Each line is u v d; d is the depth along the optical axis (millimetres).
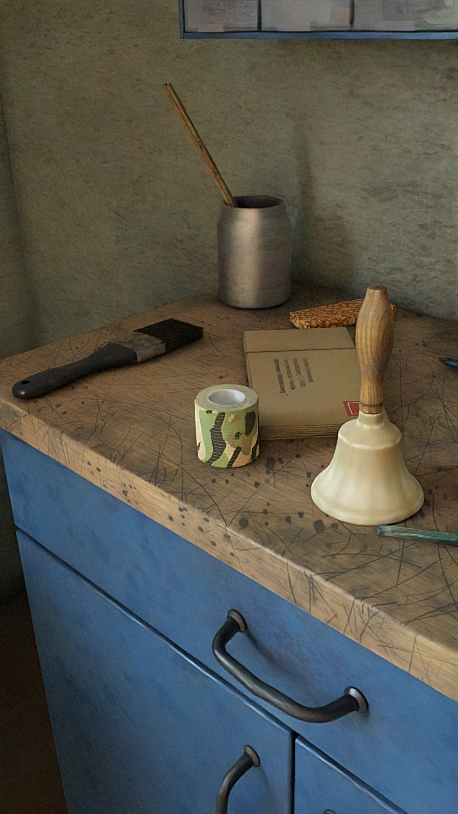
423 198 890
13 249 1538
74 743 1019
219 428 617
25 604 1708
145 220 1256
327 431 670
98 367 799
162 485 612
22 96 1382
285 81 971
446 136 845
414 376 777
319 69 930
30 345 1631
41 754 1352
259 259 931
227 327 911
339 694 582
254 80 1005
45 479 816
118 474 645
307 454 648
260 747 688
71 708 983
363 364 540
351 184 953
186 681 744
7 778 1314
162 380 786
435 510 571
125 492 646
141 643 785
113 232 1326
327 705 558
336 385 733
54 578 885
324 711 554
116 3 1136
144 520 700
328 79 926
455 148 842
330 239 1004
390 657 483
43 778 1312
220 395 646
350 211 967
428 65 832
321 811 653
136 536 719
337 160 956
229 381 779
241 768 690
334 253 1007
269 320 928
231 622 636
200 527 585
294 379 747
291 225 951
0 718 1426
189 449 661
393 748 558
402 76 857
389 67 865
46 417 721
